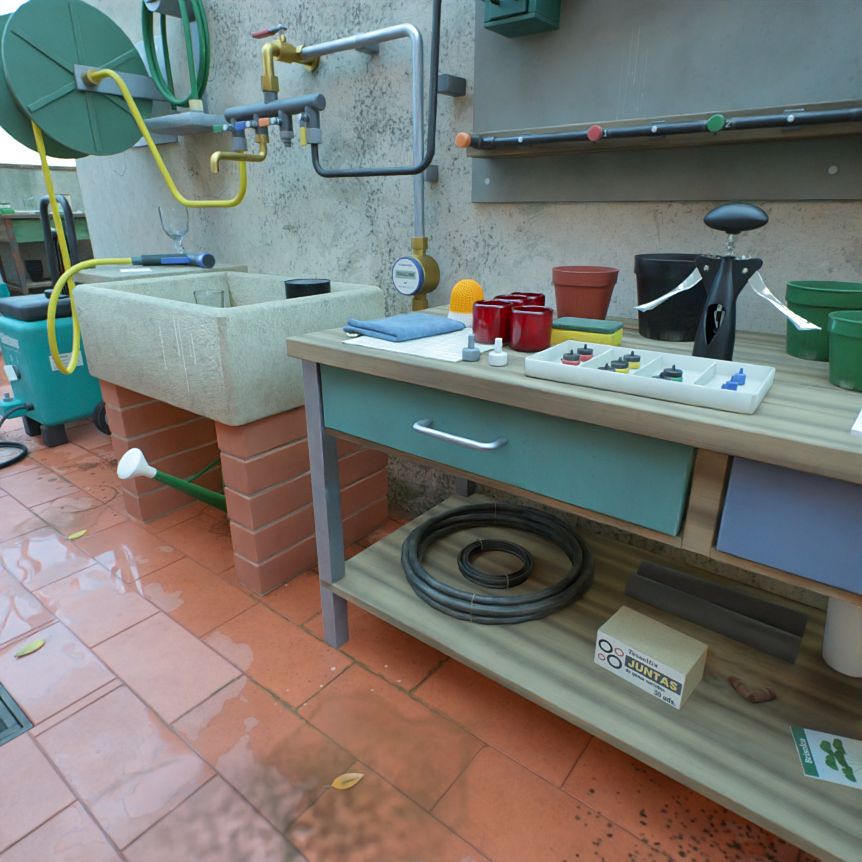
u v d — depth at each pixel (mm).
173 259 1673
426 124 1249
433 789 853
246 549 1251
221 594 1283
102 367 1398
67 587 1308
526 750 913
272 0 1415
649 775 872
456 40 1153
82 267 1588
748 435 540
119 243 2210
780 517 564
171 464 1592
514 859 760
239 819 811
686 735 760
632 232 1050
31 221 3471
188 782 864
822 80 824
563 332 854
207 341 1081
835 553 543
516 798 839
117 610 1233
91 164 2170
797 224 897
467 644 919
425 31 1189
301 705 998
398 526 1554
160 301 1161
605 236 1082
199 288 1615
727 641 924
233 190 1705
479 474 783
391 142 1317
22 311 1909
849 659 845
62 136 1590
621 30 962
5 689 1037
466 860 760
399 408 841
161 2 1506
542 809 824
